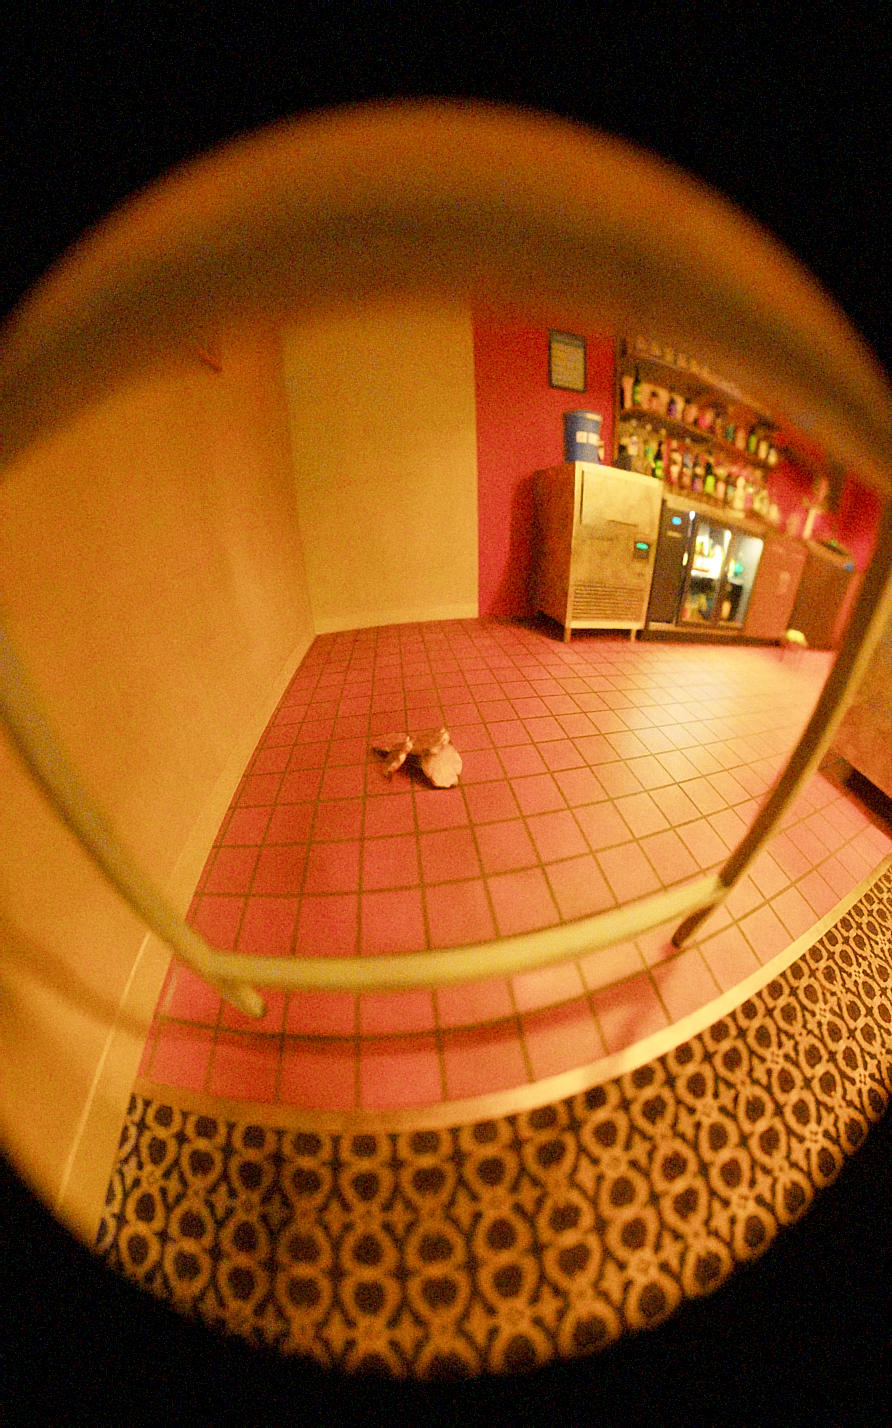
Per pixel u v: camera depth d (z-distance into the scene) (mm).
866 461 95
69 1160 165
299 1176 288
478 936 630
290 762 1130
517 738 1170
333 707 1424
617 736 1142
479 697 1418
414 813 920
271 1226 224
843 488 1670
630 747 1084
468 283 82
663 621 1928
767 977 411
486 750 1126
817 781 801
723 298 66
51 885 306
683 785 904
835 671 220
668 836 761
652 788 913
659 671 1599
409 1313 152
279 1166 295
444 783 980
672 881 655
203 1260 164
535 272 74
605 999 487
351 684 1593
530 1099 377
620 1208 222
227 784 967
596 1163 280
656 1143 277
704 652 1871
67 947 308
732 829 732
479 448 1779
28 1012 208
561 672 1592
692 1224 171
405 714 1339
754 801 796
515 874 742
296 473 1735
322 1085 407
